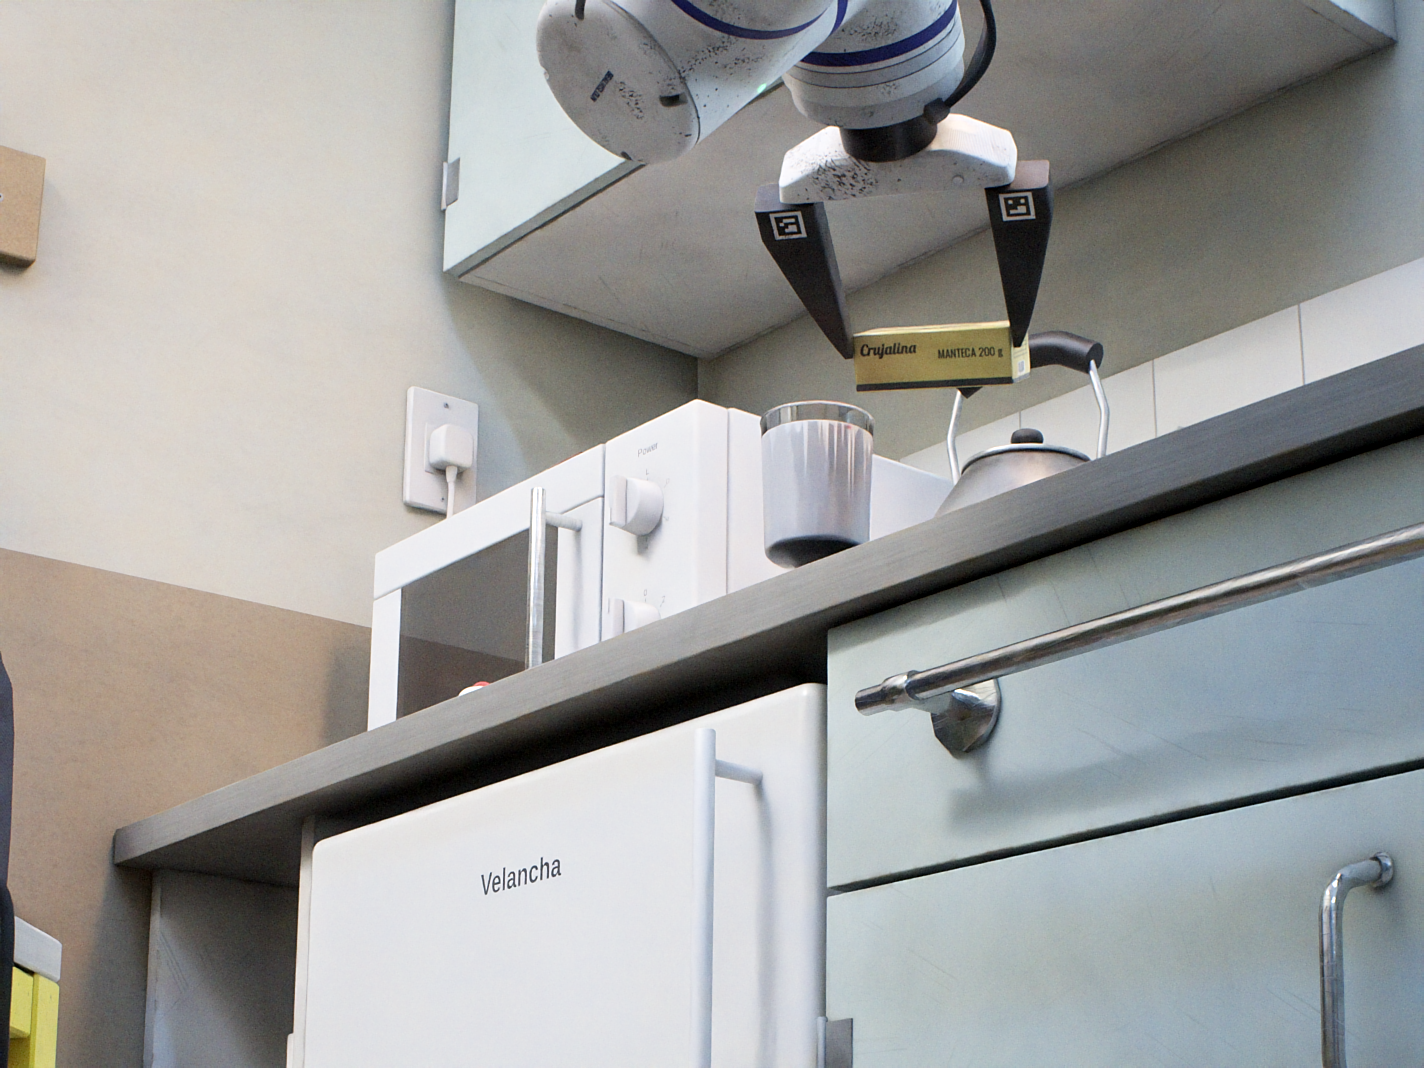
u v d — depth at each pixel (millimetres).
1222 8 1735
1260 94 1857
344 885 1742
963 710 1233
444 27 2308
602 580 1827
